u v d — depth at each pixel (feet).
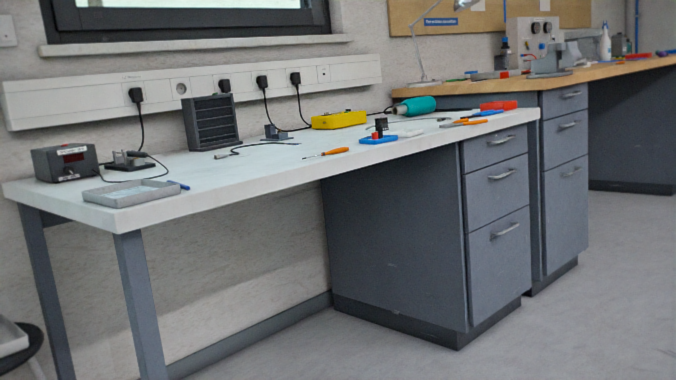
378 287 7.118
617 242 9.400
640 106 11.838
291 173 4.071
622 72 8.472
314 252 7.781
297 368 6.403
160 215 3.378
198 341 6.587
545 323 6.858
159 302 6.194
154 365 3.575
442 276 6.319
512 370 5.911
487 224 6.293
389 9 8.383
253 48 6.790
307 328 7.392
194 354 6.518
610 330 6.528
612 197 12.199
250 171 4.144
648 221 10.326
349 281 7.499
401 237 6.639
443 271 6.292
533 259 7.470
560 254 7.695
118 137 5.722
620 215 10.862
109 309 5.804
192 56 6.230
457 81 8.818
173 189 3.496
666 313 6.795
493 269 6.443
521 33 10.165
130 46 5.616
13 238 5.120
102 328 5.769
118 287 5.852
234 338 6.899
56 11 5.366
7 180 5.047
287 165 4.247
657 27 14.678
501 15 10.599
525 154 6.755
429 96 7.339
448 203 6.032
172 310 6.315
